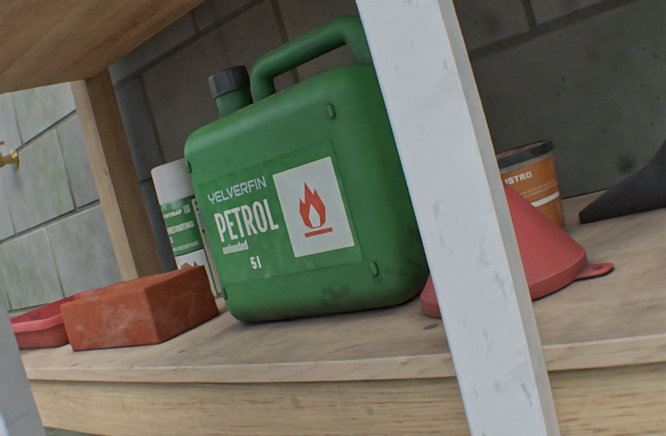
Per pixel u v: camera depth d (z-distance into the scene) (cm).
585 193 94.1
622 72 86.9
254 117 67.2
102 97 153.9
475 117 33.4
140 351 80.5
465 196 32.9
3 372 51.2
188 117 148.0
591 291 47.1
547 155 68.0
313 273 66.0
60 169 190.3
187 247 103.5
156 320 81.4
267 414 60.4
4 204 221.9
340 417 54.3
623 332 37.5
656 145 85.8
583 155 93.1
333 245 63.5
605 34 87.3
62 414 90.5
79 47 124.4
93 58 135.9
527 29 95.0
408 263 61.3
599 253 56.5
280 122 64.8
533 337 34.5
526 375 32.8
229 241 73.2
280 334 66.9
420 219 34.0
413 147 33.6
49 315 130.6
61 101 182.7
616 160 90.0
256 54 130.8
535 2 93.1
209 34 138.3
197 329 83.5
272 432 60.5
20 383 52.4
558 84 93.4
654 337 35.4
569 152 94.4
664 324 36.2
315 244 65.0
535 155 66.5
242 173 69.6
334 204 62.4
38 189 202.2
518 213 53.0
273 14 125.9
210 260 104.4
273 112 65.3
